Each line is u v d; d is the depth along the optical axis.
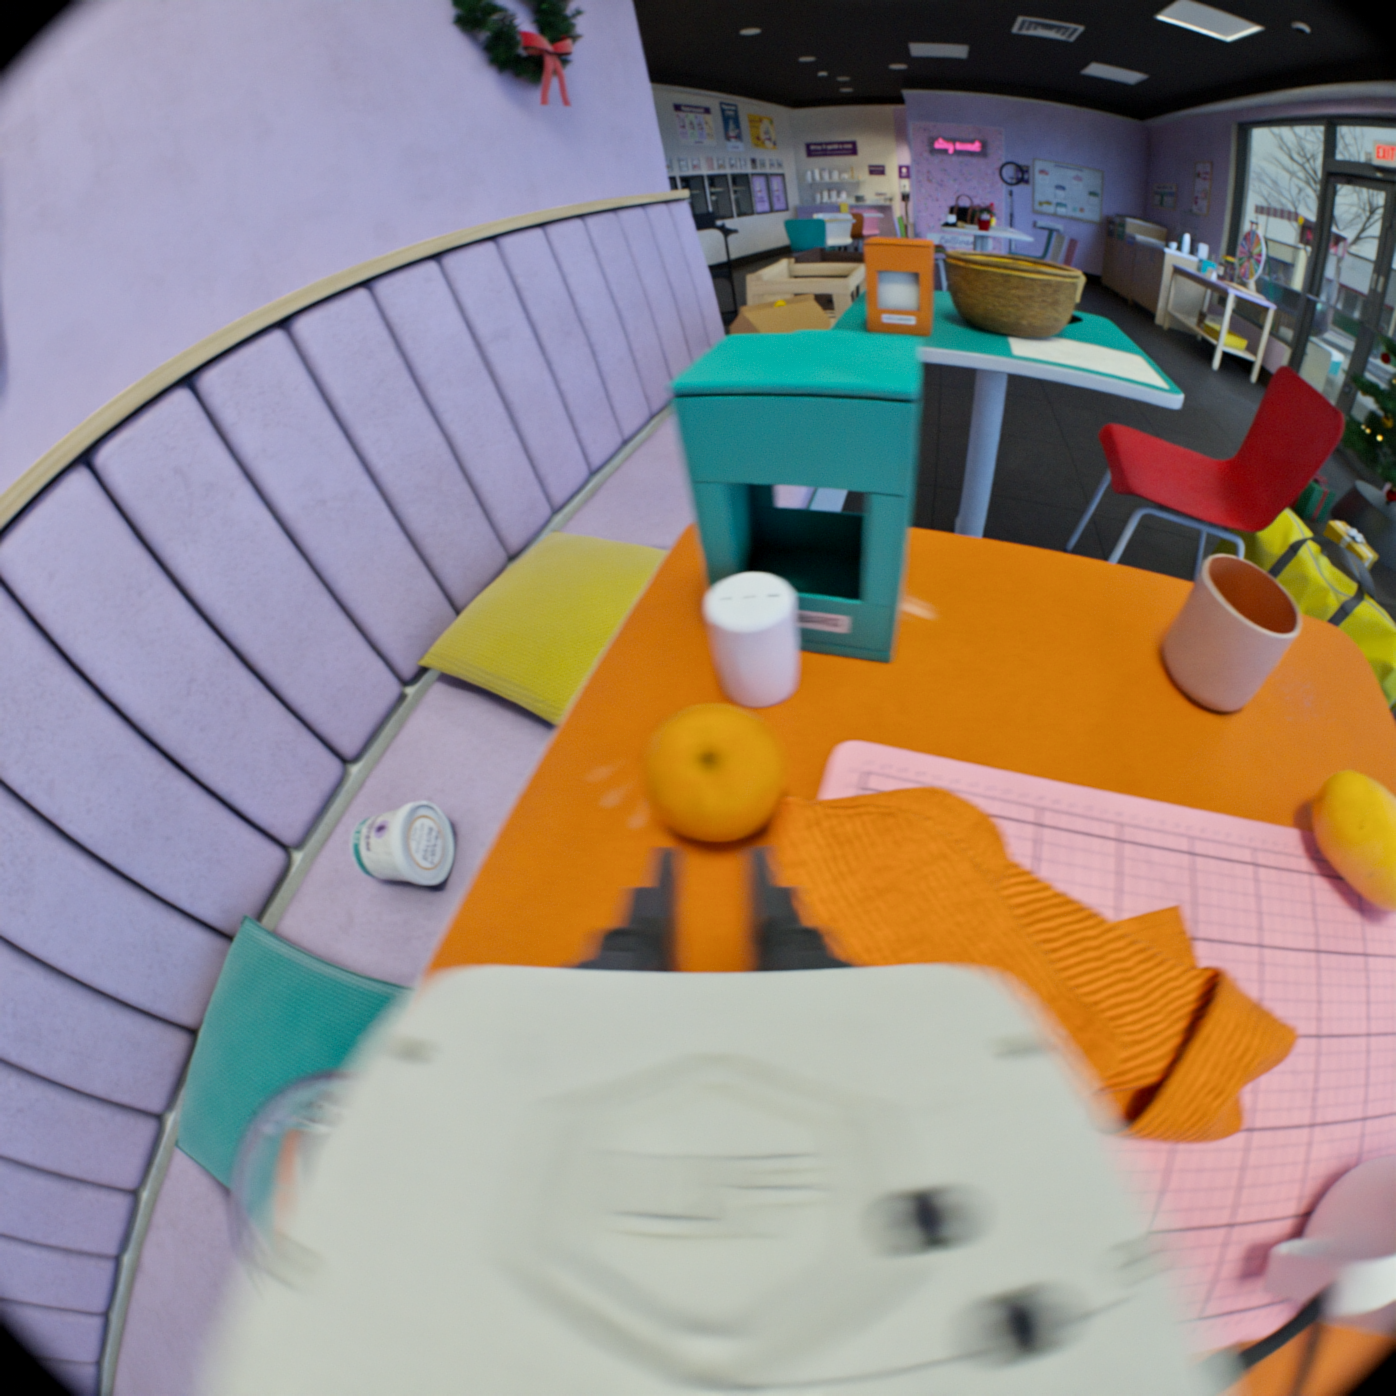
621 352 1.181
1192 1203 0.112
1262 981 0.167
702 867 0.278
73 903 0.321
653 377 1.330
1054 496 1.709
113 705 0.397
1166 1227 0.110
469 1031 0.062
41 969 0.266
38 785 0.295
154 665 0.433
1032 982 0.194
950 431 2.104
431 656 0.787
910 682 0.334
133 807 0.410
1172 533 1.510
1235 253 2.626
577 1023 0.066
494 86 0.618
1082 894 0.227
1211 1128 0.119
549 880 0.284
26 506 0.270
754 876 0.136
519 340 0.887
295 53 0.270
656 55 2.943
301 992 0.435
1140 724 0.283
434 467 0.786
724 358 0.261
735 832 0.254
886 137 5.635
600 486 1.182
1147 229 3.804
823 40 2.737
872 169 6.191
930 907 0.229
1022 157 4.327
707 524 0.306
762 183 6.152
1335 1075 0.115
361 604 0.711
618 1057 0.059
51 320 0.217
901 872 0.244
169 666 0.452
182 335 0.397
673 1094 0.053
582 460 1.135
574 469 1.117
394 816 0.566
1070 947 0.206
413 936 0.562
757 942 0.117
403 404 0.703
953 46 2.510
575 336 1.023
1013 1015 0.063
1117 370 0.695
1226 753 0.256
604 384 1.165
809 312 1.316
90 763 0.359
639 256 1.162
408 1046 0.060
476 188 0.729
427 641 0.840
